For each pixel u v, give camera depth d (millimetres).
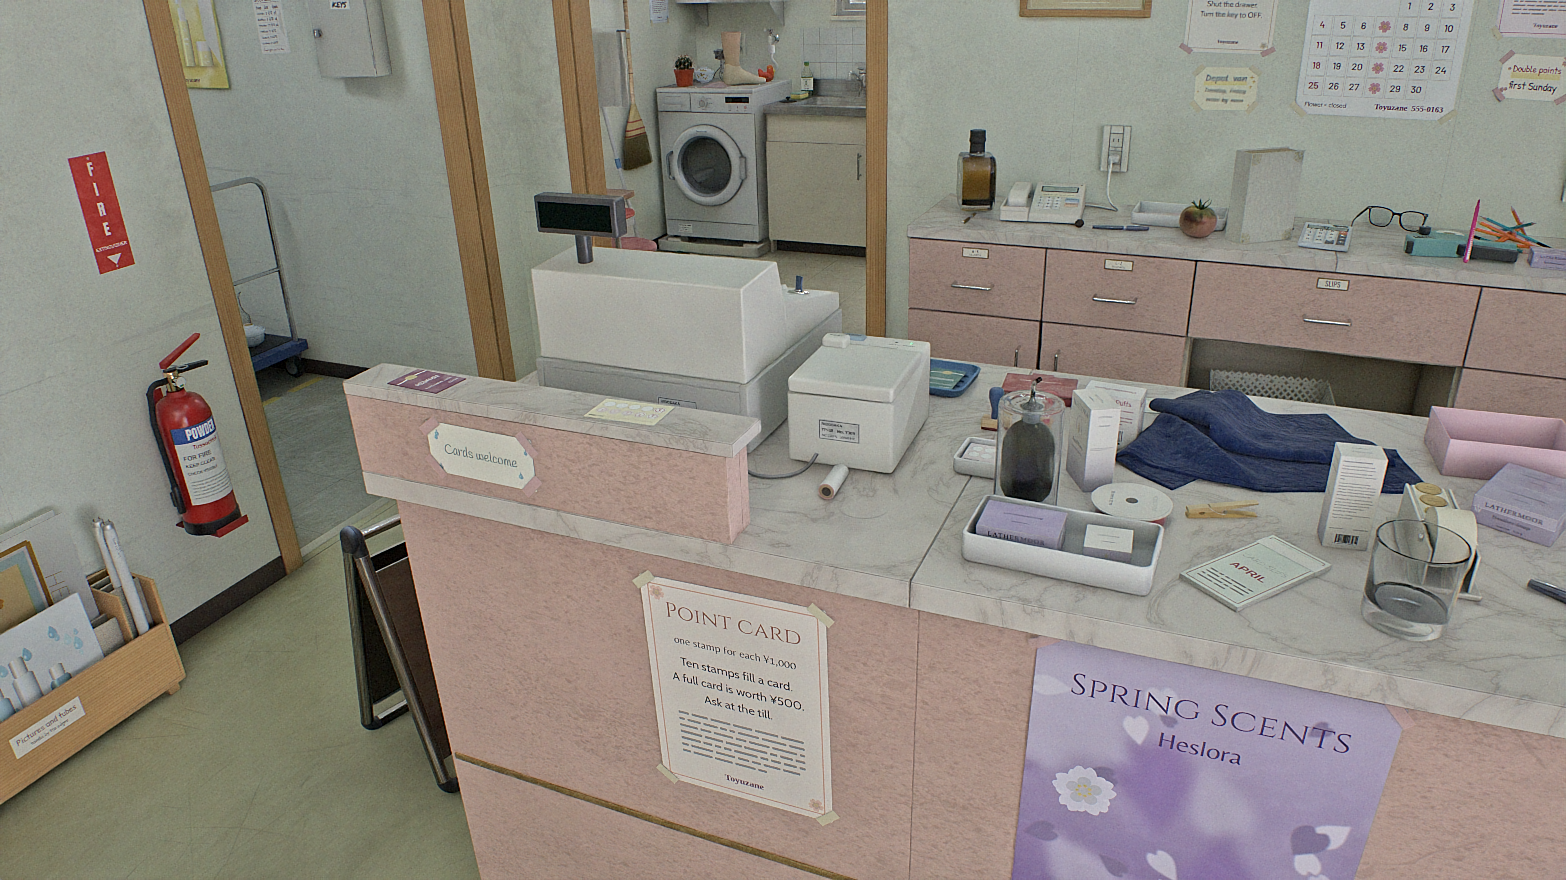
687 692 1345
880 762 1263
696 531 1182
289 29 3687
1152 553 1117
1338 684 946
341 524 3136
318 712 2331
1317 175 2580
